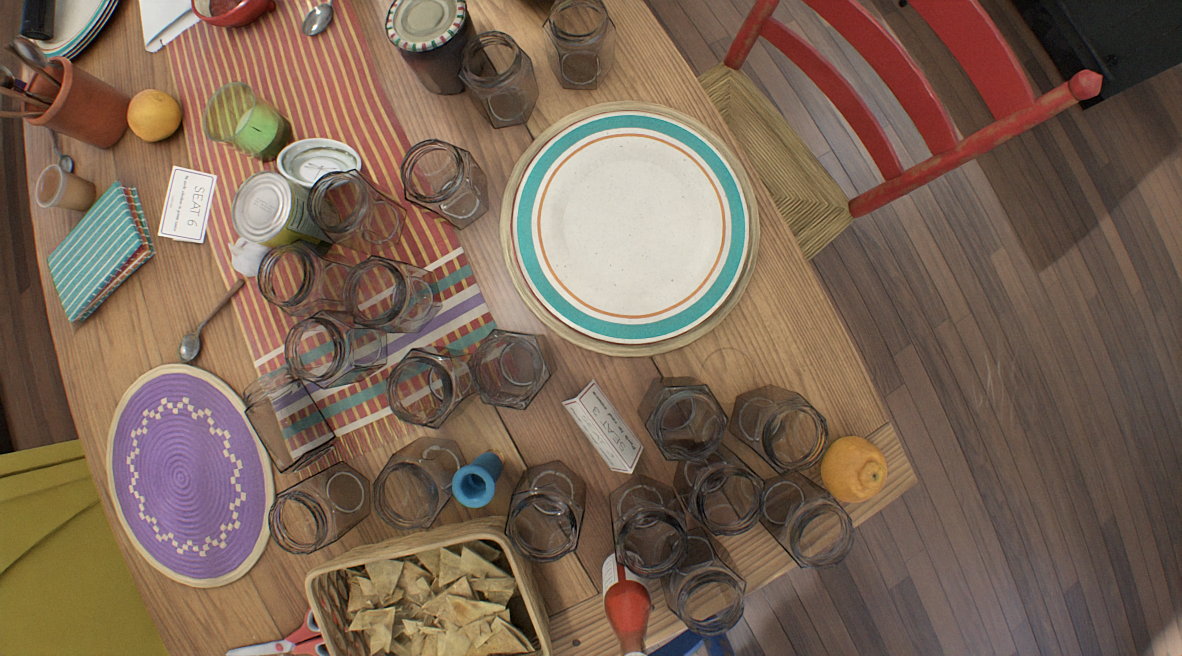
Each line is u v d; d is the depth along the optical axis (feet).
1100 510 3.707
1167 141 4.347
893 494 1.530
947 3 1.564
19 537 1.895
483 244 1.677
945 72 4.437
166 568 1.469
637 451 1.517
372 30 1.816
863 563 3.723
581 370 1.611
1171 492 3.694
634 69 1.774
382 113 1.748
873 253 4.148
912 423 3.910
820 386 1.595
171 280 1.665
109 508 1.517
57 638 1.766
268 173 1.392
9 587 1.700
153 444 1.545
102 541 2.429
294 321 1.631
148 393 1.580
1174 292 4.051
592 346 1.606
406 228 1.679
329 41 1.803
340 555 1.386
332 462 1.563
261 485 1.528
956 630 3.580
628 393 1.599
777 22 2.343
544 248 1.596
